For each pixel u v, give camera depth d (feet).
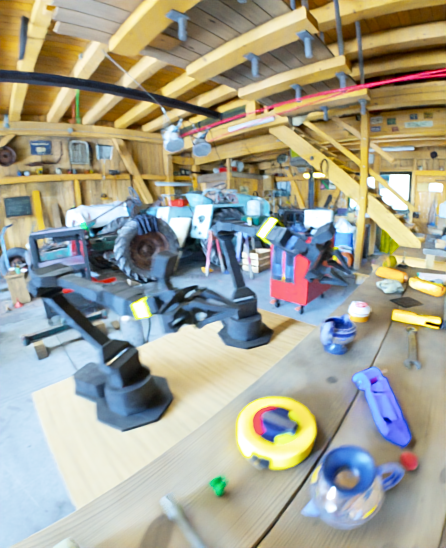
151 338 7.512
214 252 14.404
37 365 5.947
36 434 3.814
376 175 12.505
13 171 14.850
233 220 2.975
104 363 1.733
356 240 13.865
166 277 1.487
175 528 0.737
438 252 5.099
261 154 23.189
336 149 20.339
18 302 10.030
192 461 1.041
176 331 1.326
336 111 12.361
